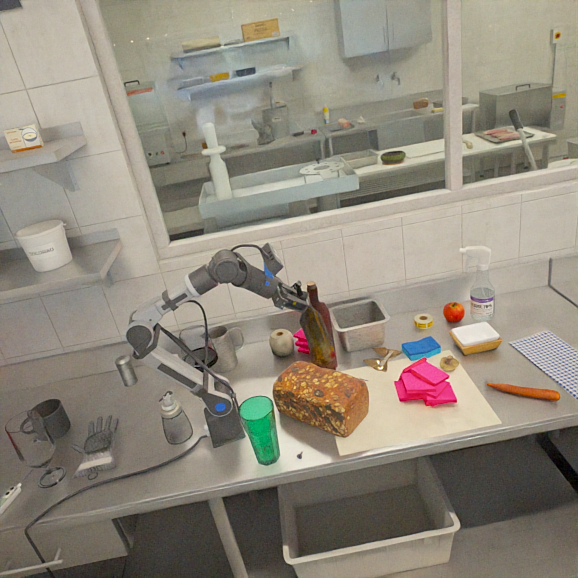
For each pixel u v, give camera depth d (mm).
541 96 5096
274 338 1593
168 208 5648
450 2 1365
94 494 1227
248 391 1487
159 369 1196
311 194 1767
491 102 5183
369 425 1276
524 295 1702
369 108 5507
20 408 1612
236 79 5005
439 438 1198
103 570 1822
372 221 1599
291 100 5408
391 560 1585
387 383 1411
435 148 3674
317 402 1238
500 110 5118
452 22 1387
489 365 1407
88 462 1323
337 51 5237
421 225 1610
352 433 1261
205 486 1189
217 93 5303
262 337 1717
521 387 1275
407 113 5444
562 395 1256
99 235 1518
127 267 1575
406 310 1726
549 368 1349
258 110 5419
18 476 1330
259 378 1536
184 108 5337
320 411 1246
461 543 1684
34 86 1323
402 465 1893
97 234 1516
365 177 3476
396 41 4958
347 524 1817
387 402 1341
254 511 1941
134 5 4874
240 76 5067
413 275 1688
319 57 5245
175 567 1785
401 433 1233
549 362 1372
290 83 5330
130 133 1433
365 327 1514
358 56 5278
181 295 1129
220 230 1841
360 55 4983
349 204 5733
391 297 1697
